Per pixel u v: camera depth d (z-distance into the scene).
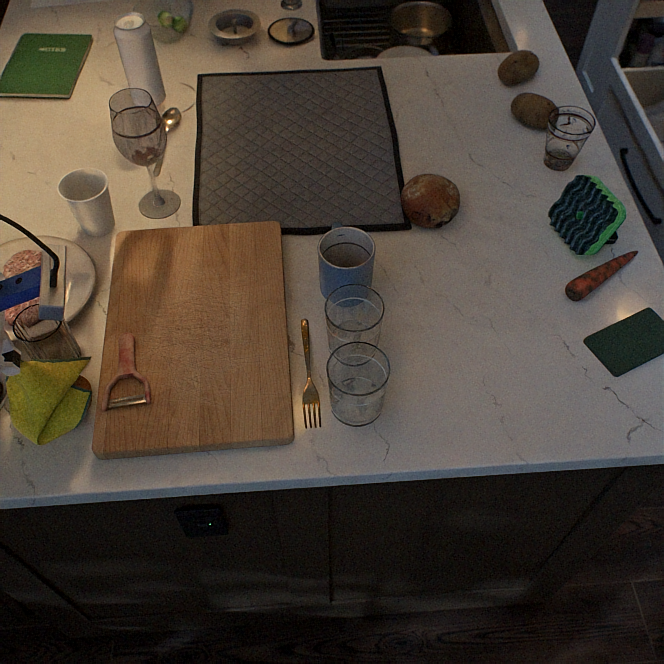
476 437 0.948
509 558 1.410
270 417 0.941
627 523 1.817
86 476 0.916
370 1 1.870
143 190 1.231
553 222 1.159
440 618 1.681
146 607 1.513
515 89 1.398
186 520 1.079
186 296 1.057
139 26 1.234
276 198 1.211
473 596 1.607
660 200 2.070
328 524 1.158
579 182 1.117
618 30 2.338
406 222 1.171
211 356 0.996
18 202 1.214
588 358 1.023
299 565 1.323
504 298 1.088
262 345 1.007
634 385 0.996
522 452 0.935
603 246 1.151
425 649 1.641
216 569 1.332
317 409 0.974
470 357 1.024
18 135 1.318
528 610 1.692
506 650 1.640
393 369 1.012
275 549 1.262
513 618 1.681
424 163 1.271
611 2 2.396
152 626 1.619
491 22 1.667
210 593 1.462
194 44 1.492
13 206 1.208
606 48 2.452
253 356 0.996
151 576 1.338
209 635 1.660
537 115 1.292
